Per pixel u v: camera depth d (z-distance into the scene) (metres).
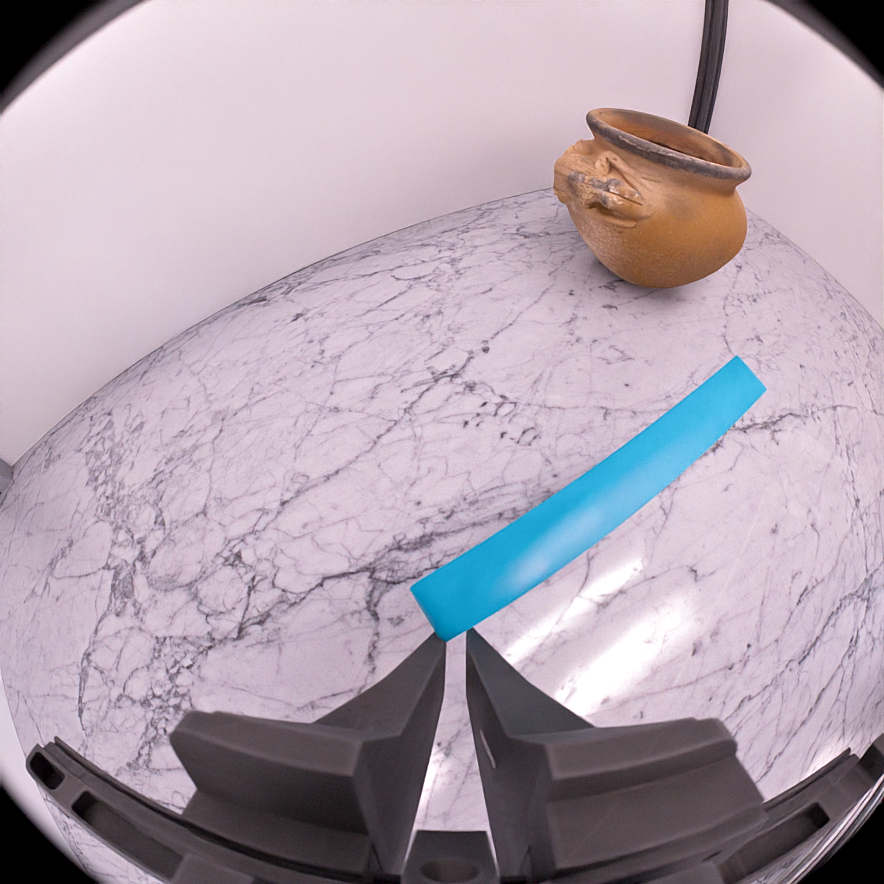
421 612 0.214
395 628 0.209
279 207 0.318
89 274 0.240
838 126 0.215
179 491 0.259
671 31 0.278
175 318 0.337
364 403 0.289
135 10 0.079
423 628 0.209
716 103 0.386
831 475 0.232
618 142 0.217
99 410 0.311
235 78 0.194
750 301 0.340
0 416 0.239
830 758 0.113
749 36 0.226
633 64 0.325
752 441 0.255
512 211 0.426
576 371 0.295
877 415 0.257
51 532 0.240
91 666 0.183
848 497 0.219
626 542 0.226
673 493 0.240
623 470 0.113
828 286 0.370
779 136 0.328
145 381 0.323
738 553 0.213
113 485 0.264
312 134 0.276
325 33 0.196
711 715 0.163
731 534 0.221
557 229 0.402
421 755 0.071
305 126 0.266
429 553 0.231
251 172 0.274
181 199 0.253
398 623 0.211
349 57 0.227
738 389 0.120
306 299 0.358
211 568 0.229
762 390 0.119
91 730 0.153
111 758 0.145
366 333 0.327
